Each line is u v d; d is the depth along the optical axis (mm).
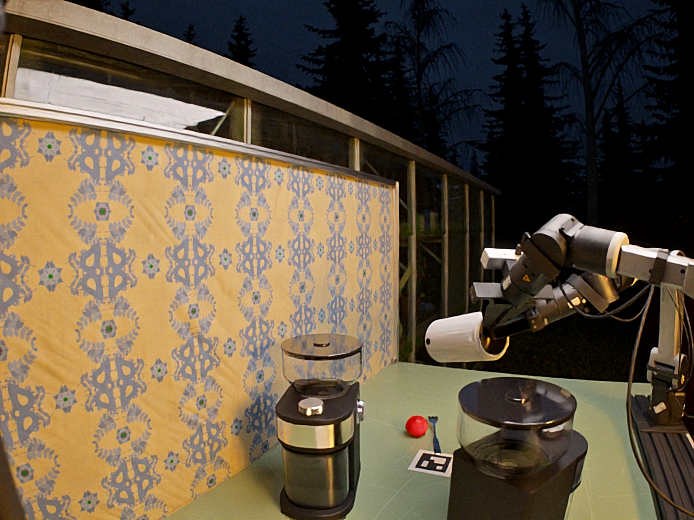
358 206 1298
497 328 732
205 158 738
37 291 465
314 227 1076
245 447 838
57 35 541
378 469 831
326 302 1136
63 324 499
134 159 601
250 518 657
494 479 461
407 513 673
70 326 508
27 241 451
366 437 982
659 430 758
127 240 596
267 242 908
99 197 549
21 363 438
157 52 688
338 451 670
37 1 468
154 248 643
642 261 410
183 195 695
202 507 677
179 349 690
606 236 450
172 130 643
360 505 704
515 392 500
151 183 633
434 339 798
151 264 638
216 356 771
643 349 3537
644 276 408
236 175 814
